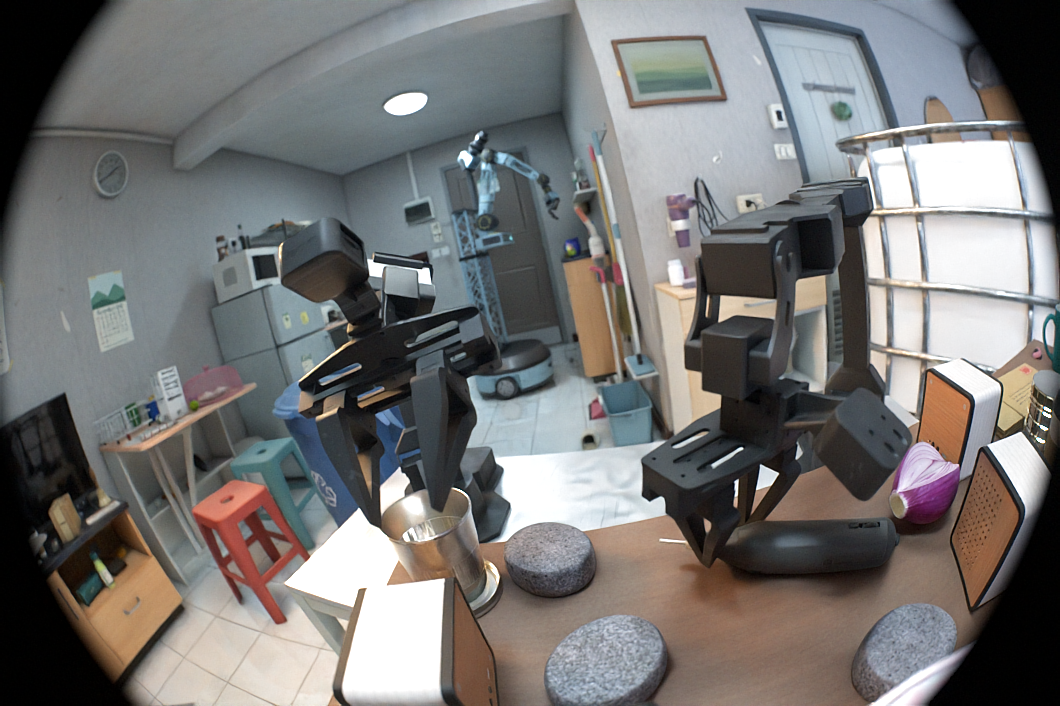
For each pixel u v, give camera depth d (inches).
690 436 9.52
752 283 7.92
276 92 62.48
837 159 61.06
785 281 7.45
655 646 7.23
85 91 24.45
